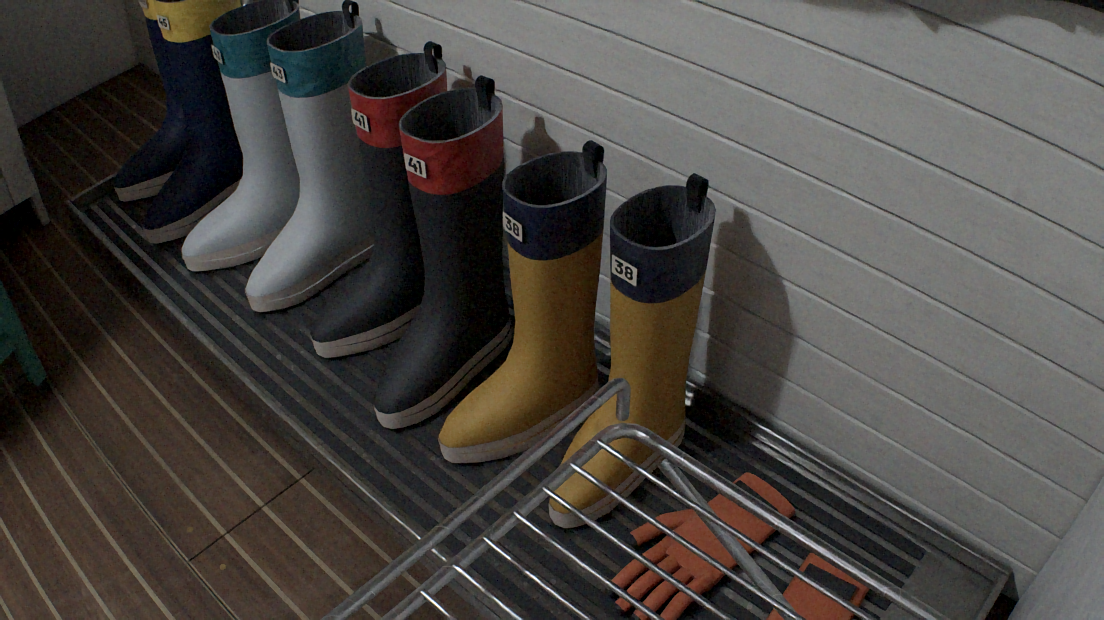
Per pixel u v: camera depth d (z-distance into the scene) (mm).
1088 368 808
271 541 1122
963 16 723
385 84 1208
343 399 1259
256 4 1335
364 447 1196
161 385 1322
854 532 1091
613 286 990
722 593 1033
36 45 1876
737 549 457
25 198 1554
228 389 1318
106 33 2021
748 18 886
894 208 885
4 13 1759
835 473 1133
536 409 1160
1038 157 742
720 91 962
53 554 1084
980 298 865
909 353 968
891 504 1091
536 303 1067
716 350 1193
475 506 395
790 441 1169
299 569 1093
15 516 1124
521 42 1136
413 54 1201
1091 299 771
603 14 1016
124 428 1256
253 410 1286
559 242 1007
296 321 1381
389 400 1185
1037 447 901
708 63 952
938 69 769
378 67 1187
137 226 1569
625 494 1126
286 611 1047
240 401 1301
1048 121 716
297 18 1308
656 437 465
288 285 1373
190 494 1173
